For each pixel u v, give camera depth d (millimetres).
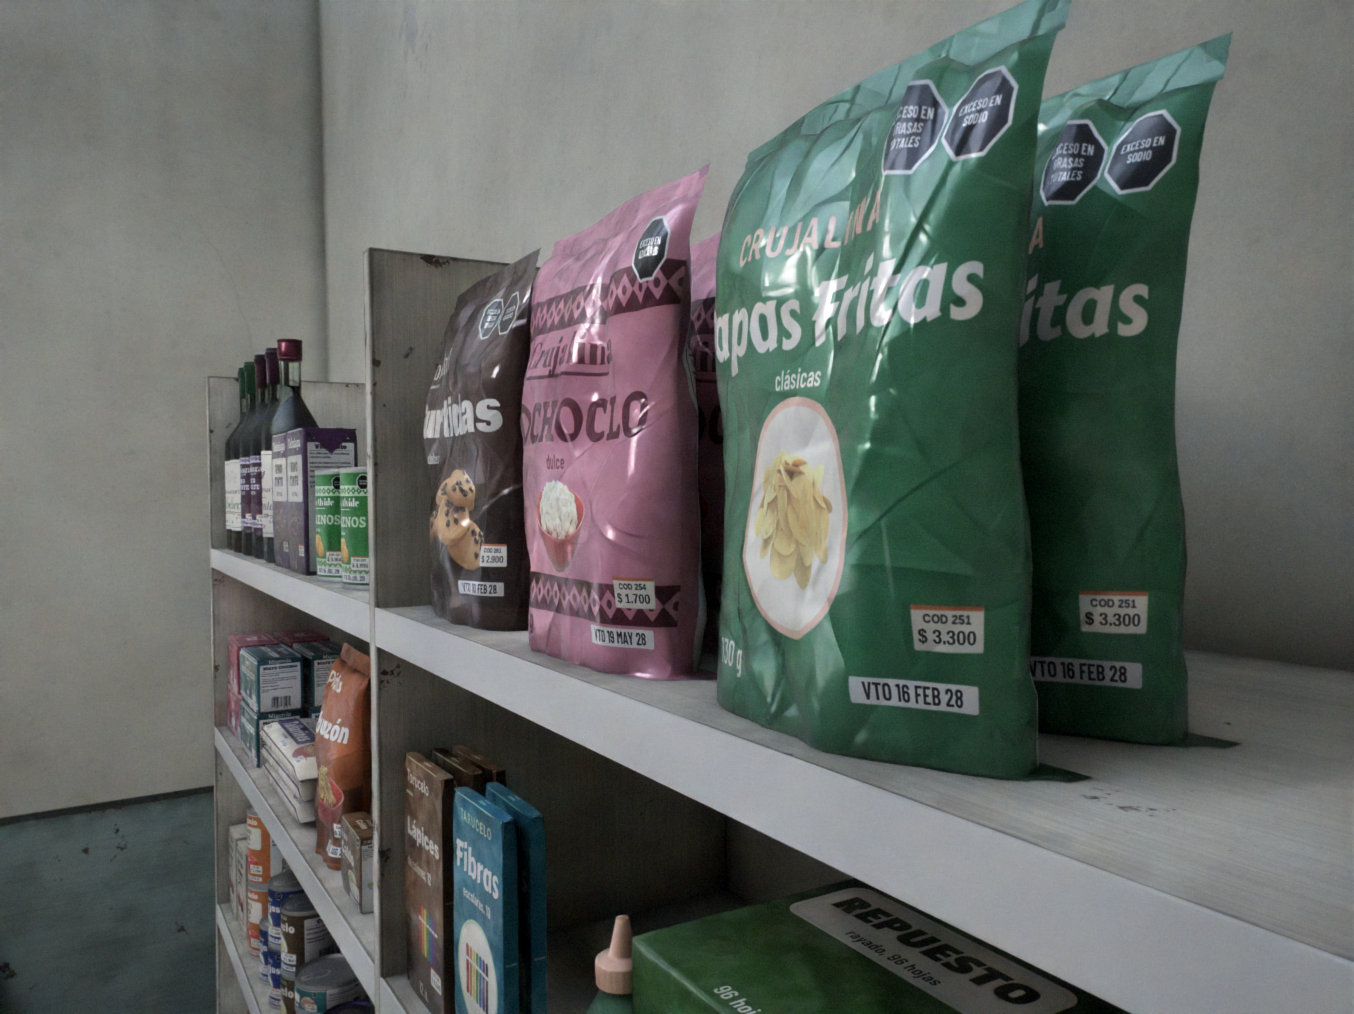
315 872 1054
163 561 2265
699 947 475
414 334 828
